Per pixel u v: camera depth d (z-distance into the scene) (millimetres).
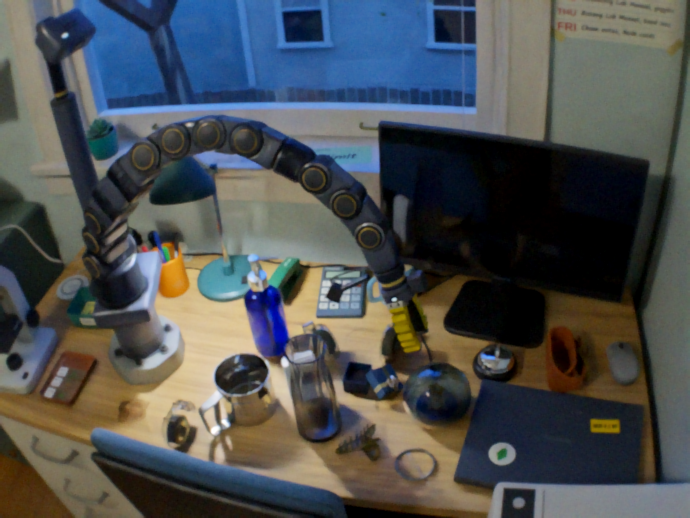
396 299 880
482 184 1075
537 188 1037
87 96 1414
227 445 1031
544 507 657
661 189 1139
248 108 1357
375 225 842
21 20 1173
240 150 829
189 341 1248
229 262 1372
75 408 1105
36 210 1513
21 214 1470
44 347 1206
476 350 1172
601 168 969
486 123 1256
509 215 1087
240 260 1423
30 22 1174
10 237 1408
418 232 1181
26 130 1397
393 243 877
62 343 1260
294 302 1325
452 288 1323
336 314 1270
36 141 1414
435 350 1182
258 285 1102
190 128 831
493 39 1135
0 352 1070
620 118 1071
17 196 1558
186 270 1443
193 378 1164
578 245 1063
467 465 939
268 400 1054
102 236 952
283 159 825
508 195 1067
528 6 971
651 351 1135
